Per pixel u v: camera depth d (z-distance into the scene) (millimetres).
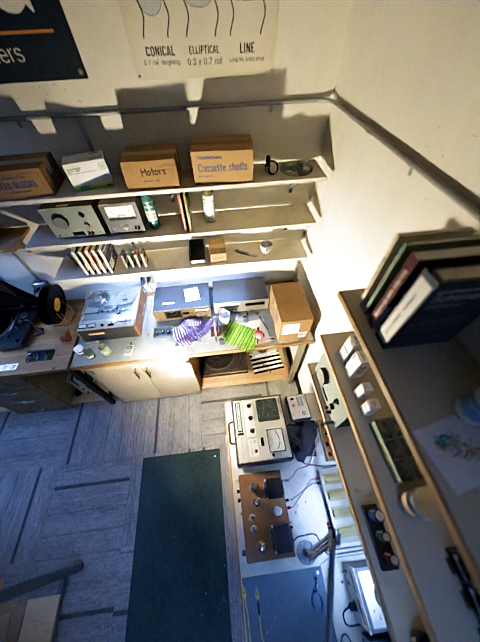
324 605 1052
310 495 1281
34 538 1868
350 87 1091
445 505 480
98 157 1202
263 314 1992
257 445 1329
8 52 1005
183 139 1314
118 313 1817
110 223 1415
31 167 1146
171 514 1932
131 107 1189
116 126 1240
